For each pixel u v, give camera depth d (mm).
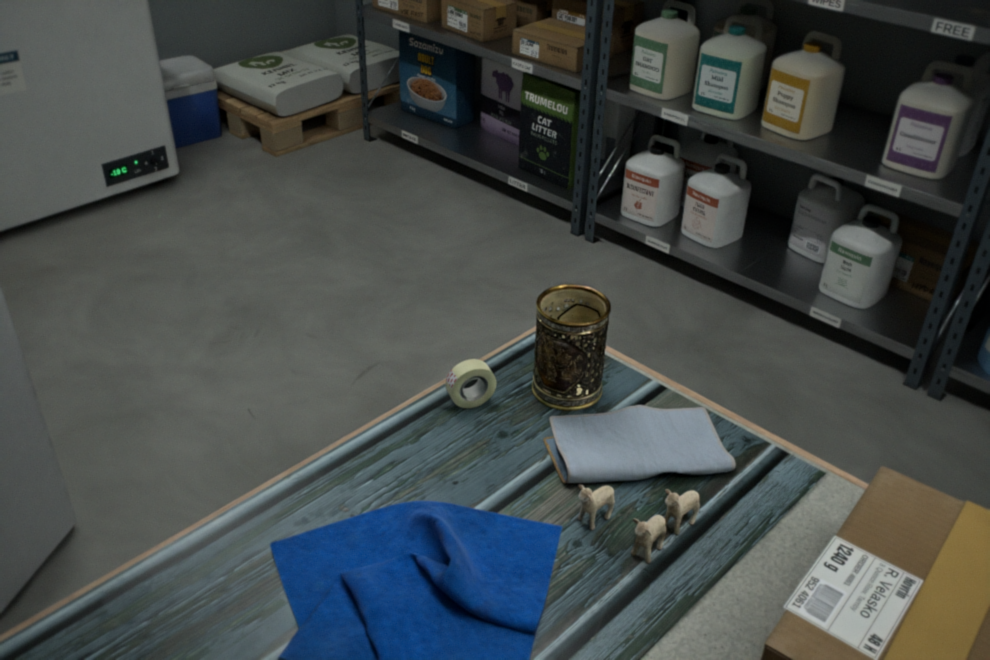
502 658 790
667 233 3085
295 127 3834
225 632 809
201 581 855
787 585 868
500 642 803
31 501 1923
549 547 894
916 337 2603
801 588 750
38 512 1951
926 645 707
